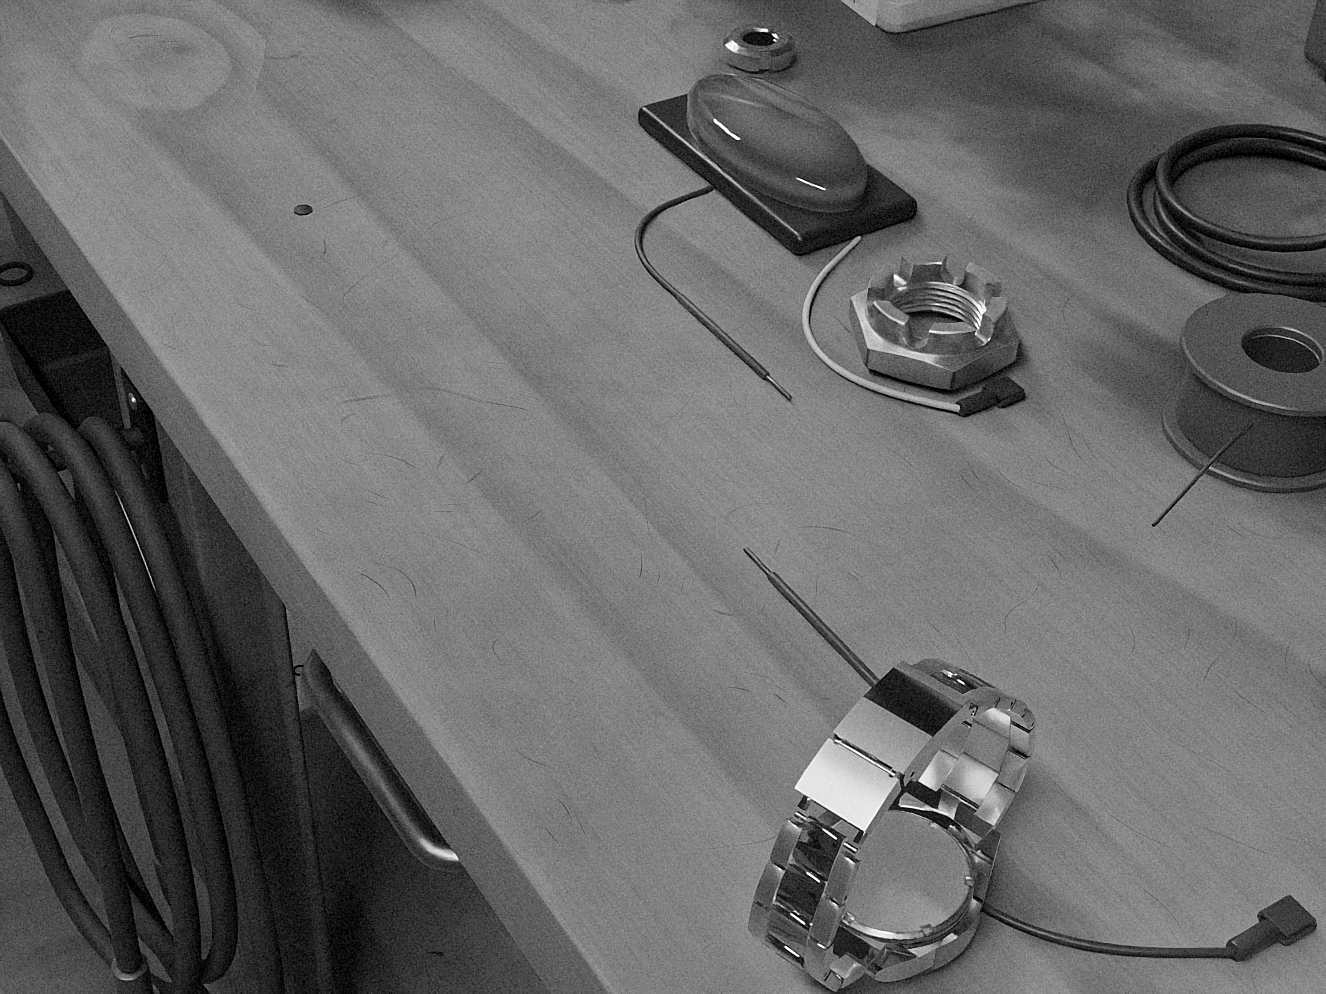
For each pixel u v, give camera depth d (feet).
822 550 1.682
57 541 4.967
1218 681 1.575
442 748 1.496
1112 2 2.522
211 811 2.925
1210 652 1.600
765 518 1.713
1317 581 1.671
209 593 2.862
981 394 1.835
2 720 3.423
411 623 1.597
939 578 1.659
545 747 1.497
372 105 2.255
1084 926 1.382
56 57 2.320
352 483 1.732
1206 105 2.317
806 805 1.224
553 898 1.388
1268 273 2.010
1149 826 1.455
